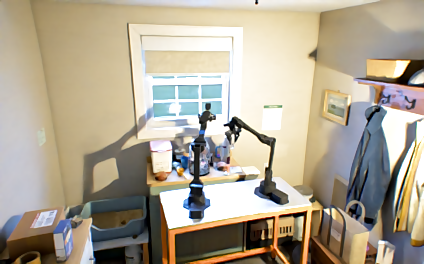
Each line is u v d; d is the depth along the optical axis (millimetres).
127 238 2461
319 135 2906
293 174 3227
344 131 2540
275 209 2083
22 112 1931
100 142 2648
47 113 2393
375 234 2280
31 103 2086
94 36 2399
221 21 2591
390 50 2039
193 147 2047
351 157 2476
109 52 2456
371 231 2317
